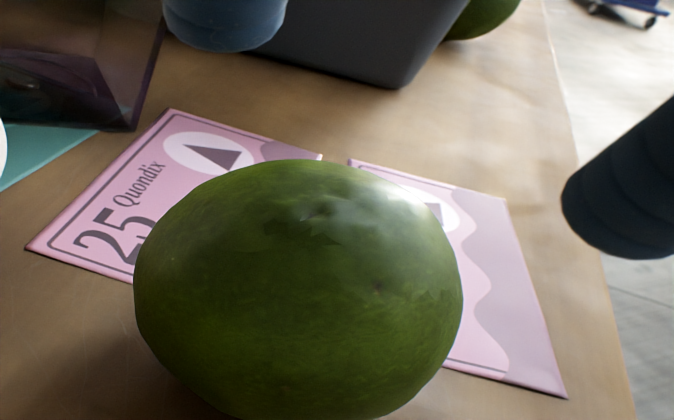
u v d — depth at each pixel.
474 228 0.292
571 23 4.685
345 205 0.144
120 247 0.229
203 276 0.142
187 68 0.366
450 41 0.518
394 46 0.383
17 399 0.172
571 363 0.233
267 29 0.098
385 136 0.351
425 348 0.143
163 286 0.148
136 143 0.288
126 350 0.193
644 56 4.374
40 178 0.252
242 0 0.091
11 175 0.249
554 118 0.430
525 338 0.237
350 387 0.140
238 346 0.139
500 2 0.473
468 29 0.486
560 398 0.217
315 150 0.320
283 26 0.385
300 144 0.322
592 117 3.171
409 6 0.367
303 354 0.137
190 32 0.098
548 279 0.273
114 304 0.207
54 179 0.254
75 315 0.200
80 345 0.191
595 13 5.017
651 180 0.075
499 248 0.283
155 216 0.248
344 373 0.138
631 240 0.084
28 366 0.181
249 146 0.308
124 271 0.220
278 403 0.145
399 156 0.335
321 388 0.140
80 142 0.279
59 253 0.220
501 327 0.239
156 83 0.342
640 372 1.682
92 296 0.208
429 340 0.143
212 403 0.159
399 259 0.139
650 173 0.075
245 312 0.137
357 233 0.140
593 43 4.355
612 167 0.080
